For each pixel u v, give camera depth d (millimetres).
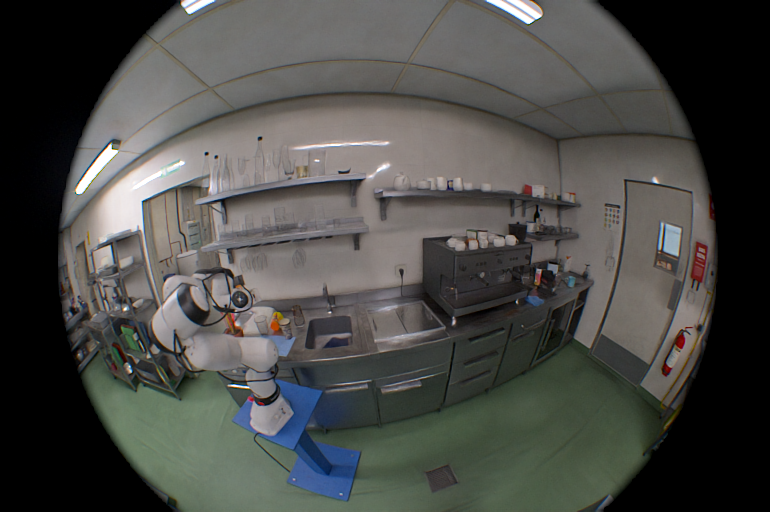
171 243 2252
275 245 1402
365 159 1398
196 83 505
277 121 1169
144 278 1078
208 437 828
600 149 1170
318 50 666
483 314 1335
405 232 1602
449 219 1657
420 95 1311
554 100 921
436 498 662
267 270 1429
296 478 768
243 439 974
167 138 858
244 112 1069
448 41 623
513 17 316
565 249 1972
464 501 592
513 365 1467
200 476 404
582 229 1679
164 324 257
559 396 1206
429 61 836
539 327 1420
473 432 1164
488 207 1715
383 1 362
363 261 1585
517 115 1413
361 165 1403
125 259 774
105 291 796
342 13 417
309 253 1477
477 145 1548
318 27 483
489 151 1585
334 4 350
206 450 689
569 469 470
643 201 815
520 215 1826
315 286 1547
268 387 599
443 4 356
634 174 832
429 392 1276
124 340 1011
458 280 1420
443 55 759
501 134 1568
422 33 581
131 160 700
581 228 1692
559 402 1142
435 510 566
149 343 1067
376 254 1594
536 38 389
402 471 915
